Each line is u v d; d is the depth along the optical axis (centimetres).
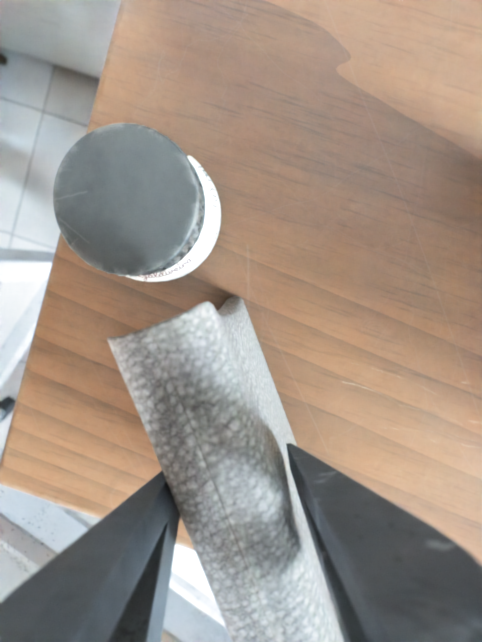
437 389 20.2
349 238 19.6
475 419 20.2
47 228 106.4
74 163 15.3
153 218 15.3
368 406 20.4
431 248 19.5
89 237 15.5
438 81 18.7
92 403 21.2
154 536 10.5
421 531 7.8
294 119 19.2
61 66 101.9
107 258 15.6
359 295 19.9
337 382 20.4
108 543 9.1
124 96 19.5
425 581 6.6
